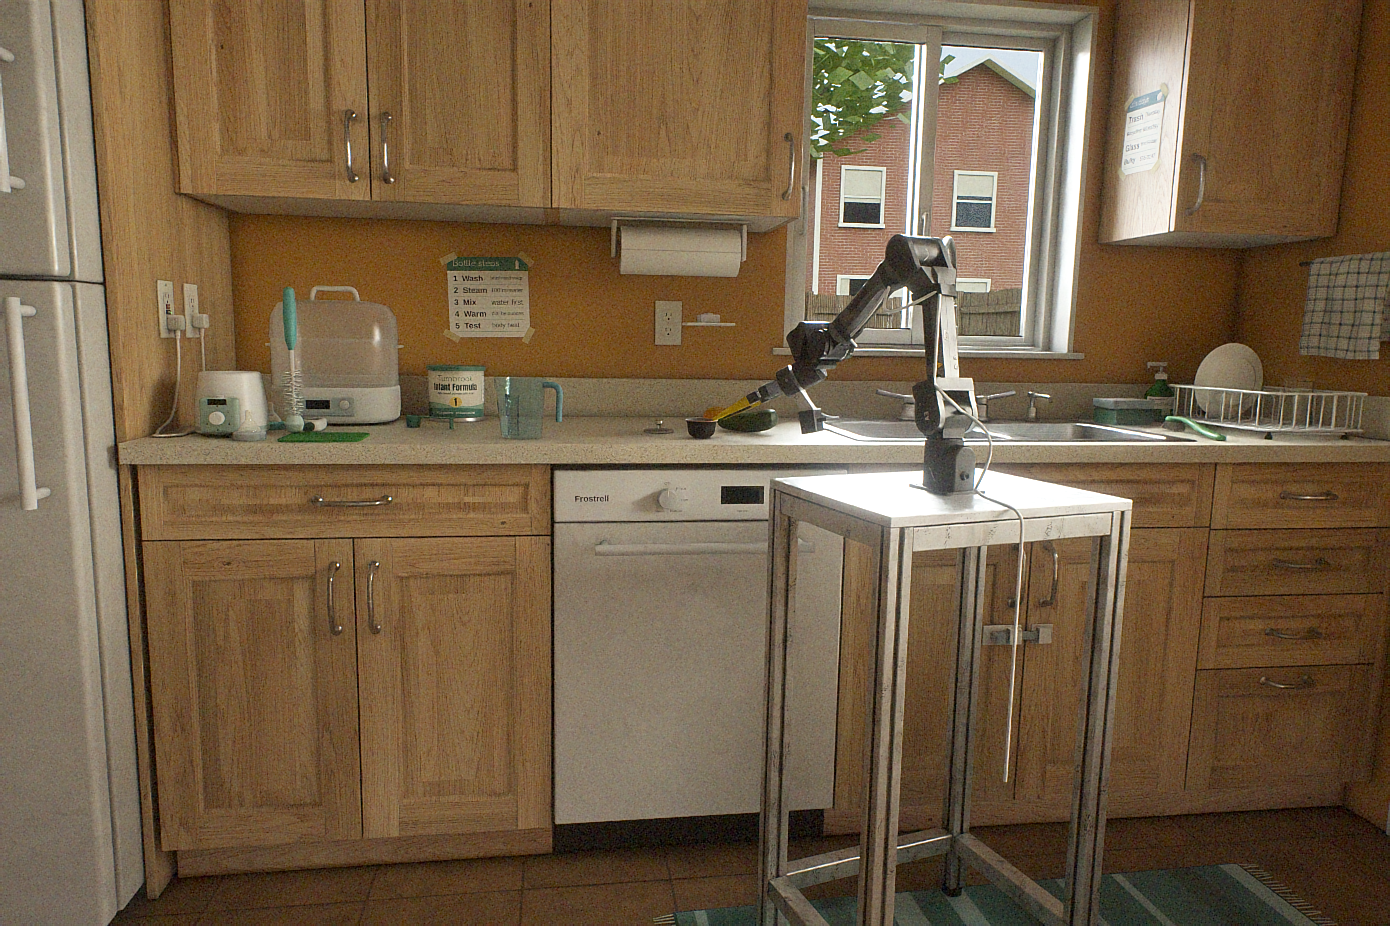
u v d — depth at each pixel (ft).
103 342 5.434
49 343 4.982
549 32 6.448
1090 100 8.161
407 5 6.316
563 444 5.836
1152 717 6.889
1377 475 6.851
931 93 8.293
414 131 6.431
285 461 5.604
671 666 6.227
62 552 5.140
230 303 7.312
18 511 5.078
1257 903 6.137
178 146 6.211
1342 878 6.478
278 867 6.300
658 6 6.531
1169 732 6.903
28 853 5.343
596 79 6.553
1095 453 6.373
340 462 5.652
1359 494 6.856
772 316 8.023
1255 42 7.208
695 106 6.664
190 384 6.516
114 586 5.561
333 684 5.950
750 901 6.068
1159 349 8.594
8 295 4.921
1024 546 6.520
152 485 5.622
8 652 5.173
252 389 5.915
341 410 6.641
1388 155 7.079
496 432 6.453
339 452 5.642
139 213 5.737
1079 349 8.480
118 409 5.534
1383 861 6.705
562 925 5.787
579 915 5.889
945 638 6.535
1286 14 7.213
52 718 5.257
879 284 5.300
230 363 7.308
